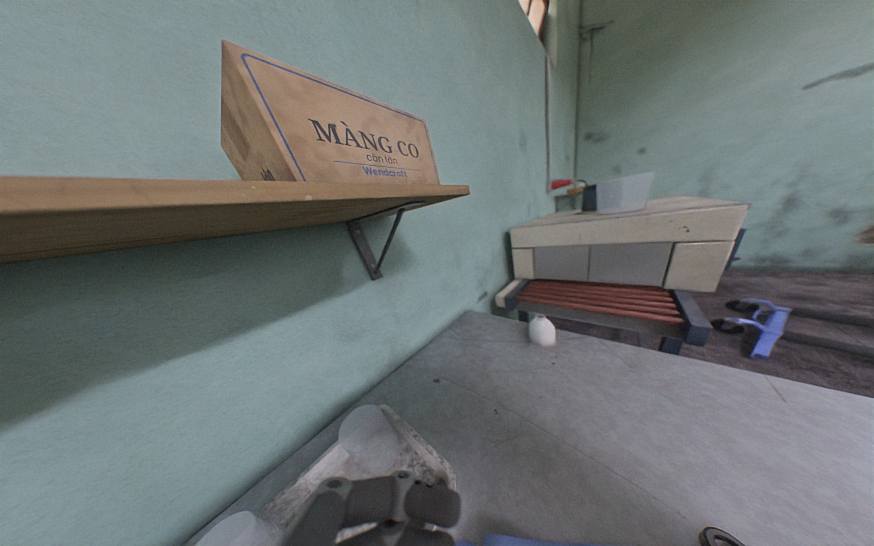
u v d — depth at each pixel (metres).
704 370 0.373
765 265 1.778
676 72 1.594
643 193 2.033
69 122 0.192
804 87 1.331
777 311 1.127
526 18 0.935
